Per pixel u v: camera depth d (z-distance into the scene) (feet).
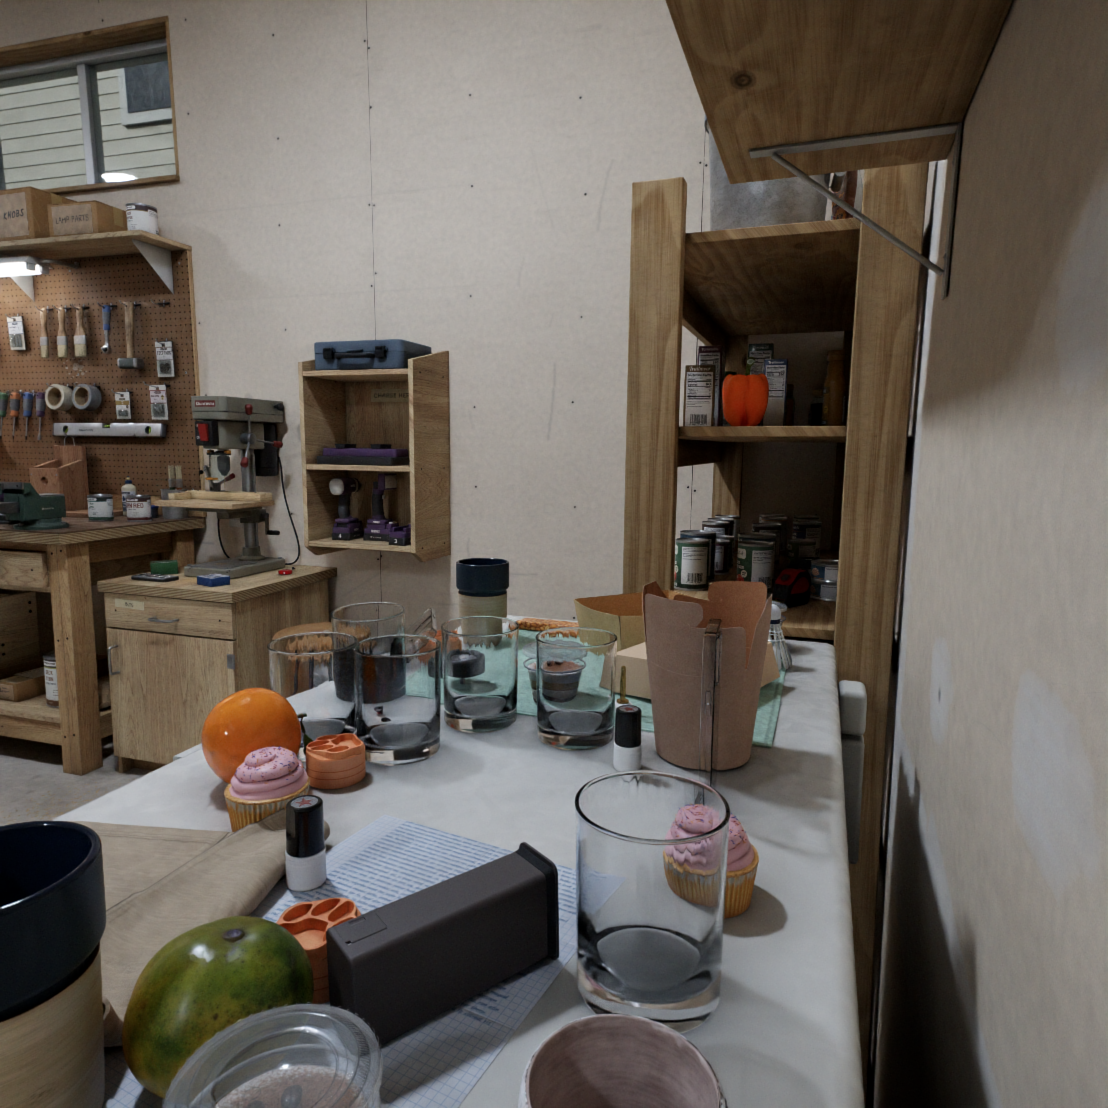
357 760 2.230
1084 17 1.602
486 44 8.734
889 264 3.975
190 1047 1.095
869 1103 4.622
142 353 10.748
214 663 8.682
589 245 8.621
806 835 1.965
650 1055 1.038
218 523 10.325
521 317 8.984
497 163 8.856
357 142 9.401
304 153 9.656
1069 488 1.473
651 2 8.108
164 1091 1.106
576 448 8.956
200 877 1.677
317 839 1.697
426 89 9.030
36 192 10.232
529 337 8.981
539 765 2.371
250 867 1.679
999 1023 1.800
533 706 2.885
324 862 1.722
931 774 2.917
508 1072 1.220
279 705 2.182
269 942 1.214
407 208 9.290
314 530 9.387
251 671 8.852
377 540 9.362
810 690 3.140
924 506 3.517
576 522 9.066
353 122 9.386
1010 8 2.362
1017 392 1.920
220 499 9.656
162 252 10.253
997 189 2.342
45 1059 1.035
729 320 7.018
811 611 4.906
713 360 5.681
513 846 1.893
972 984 2.088
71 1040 1.066
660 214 4.317
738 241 4.358
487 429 9.296
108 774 9.402
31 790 8.980
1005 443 2.012
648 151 8.292
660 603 2.275
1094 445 1.353
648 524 4.553
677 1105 1.007
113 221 10.159
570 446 8.977
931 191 4.054
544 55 8.535
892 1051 3.750
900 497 4.088
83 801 8.699
